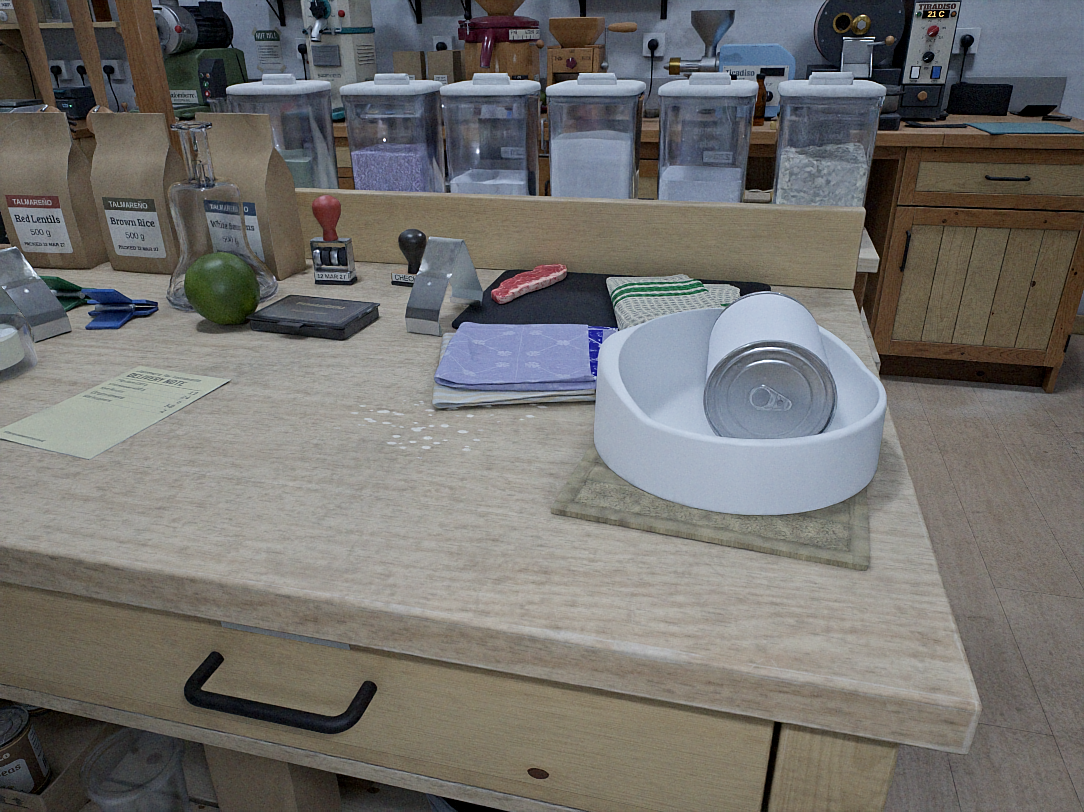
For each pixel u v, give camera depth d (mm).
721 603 421
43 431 614
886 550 460
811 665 379
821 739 423
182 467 561
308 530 488
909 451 2355
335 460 567
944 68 2608
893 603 418
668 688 396
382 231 1018
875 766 422
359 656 490
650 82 3196
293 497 523
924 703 361
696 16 2736
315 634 444
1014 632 1656
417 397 661
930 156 2470
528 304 865
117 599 475
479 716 485
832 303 862
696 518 485
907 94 2663
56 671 578
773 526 476
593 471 538
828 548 456
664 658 388
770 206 890
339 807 978
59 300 895
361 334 799
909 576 438
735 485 480
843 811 441
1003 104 2795
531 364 697
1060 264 2512
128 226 986
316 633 443
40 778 1071
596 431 561
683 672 389
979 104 2830
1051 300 2563
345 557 463
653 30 3126
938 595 424
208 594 452
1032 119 2702
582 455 567
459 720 491
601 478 529
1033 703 1485
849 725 377
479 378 662
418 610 420
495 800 518
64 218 1002
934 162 2480
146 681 555
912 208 2546
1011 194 2459
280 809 888
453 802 941
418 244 914
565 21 2586
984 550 1913
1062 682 1530
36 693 600
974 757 1378
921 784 1332
